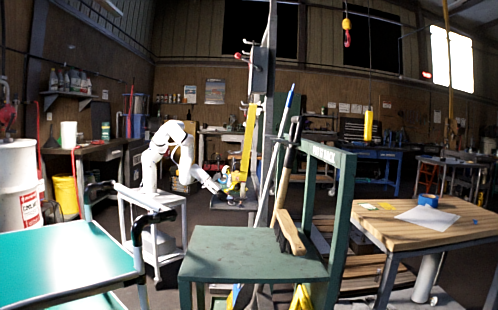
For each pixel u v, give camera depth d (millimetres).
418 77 7049
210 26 6574
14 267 573
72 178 2469
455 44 6959
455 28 6708
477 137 7246
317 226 2922
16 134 1969
